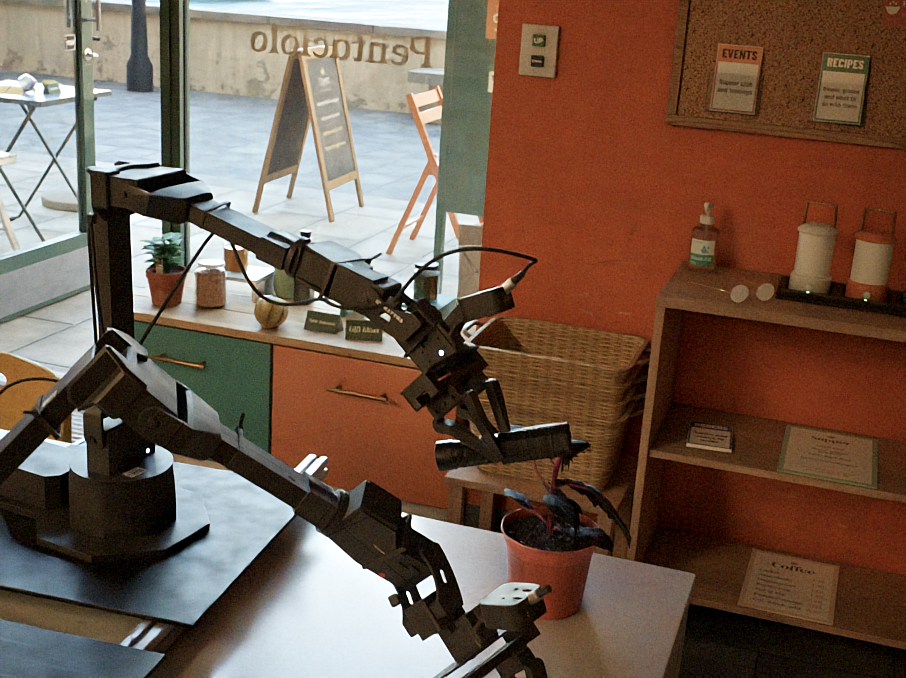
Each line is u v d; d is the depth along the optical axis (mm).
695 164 2856
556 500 1375
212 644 1333
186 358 3381
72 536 1453
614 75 2860
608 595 1492
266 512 1568
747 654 2790
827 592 2839
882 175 2730
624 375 2750
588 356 3014
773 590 2832
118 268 1413
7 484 1537
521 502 1458
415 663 1323
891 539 2949
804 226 2621
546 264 3040
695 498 3082
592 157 2930
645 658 1361
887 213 2749
